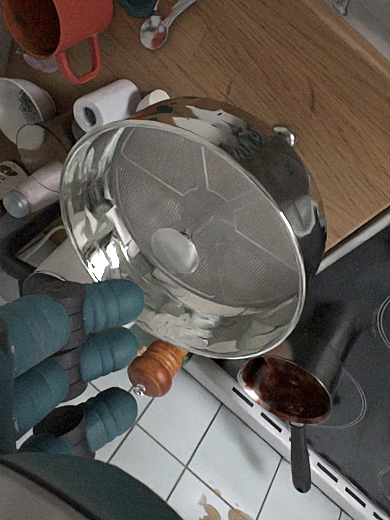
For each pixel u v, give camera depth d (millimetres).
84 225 376
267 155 270
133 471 685
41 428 121
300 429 670
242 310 400
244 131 273
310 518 787
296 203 271
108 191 393
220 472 750
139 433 719
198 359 791
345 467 784
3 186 674
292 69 431
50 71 551
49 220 588
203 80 484
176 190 361
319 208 297
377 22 539
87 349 124
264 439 812
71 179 336
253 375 683
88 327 113
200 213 361
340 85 418
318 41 405
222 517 714
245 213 339
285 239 335
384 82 398
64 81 584
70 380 120
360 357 614
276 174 266
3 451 61
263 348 325
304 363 588
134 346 132
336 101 428
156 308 406
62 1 415
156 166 356
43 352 99
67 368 119
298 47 417
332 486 792
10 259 521
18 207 611
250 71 453
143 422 731
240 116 285
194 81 490
